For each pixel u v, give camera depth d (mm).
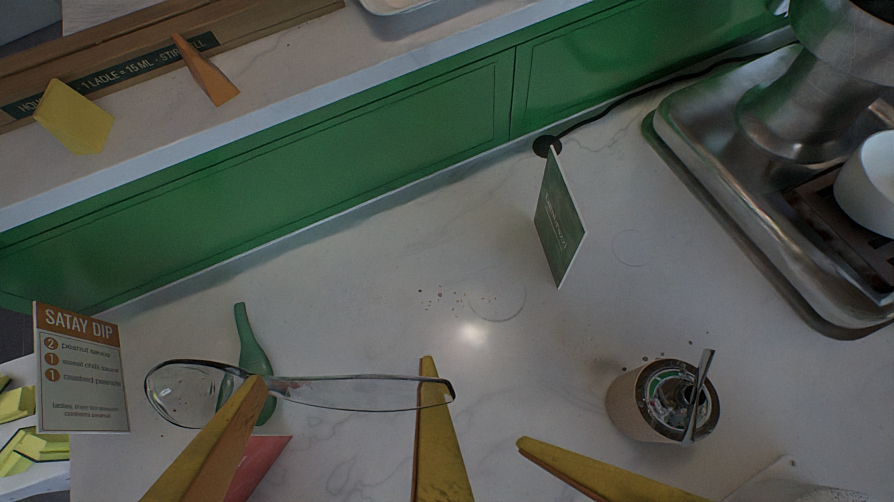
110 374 455
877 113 472
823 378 404
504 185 533
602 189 517
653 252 475
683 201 499
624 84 556
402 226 522
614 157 535
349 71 360
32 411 932
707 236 477
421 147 494
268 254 523
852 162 389
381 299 483
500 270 484
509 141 558
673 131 500
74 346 427
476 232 508
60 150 353
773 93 450
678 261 468
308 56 373
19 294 429
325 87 359
